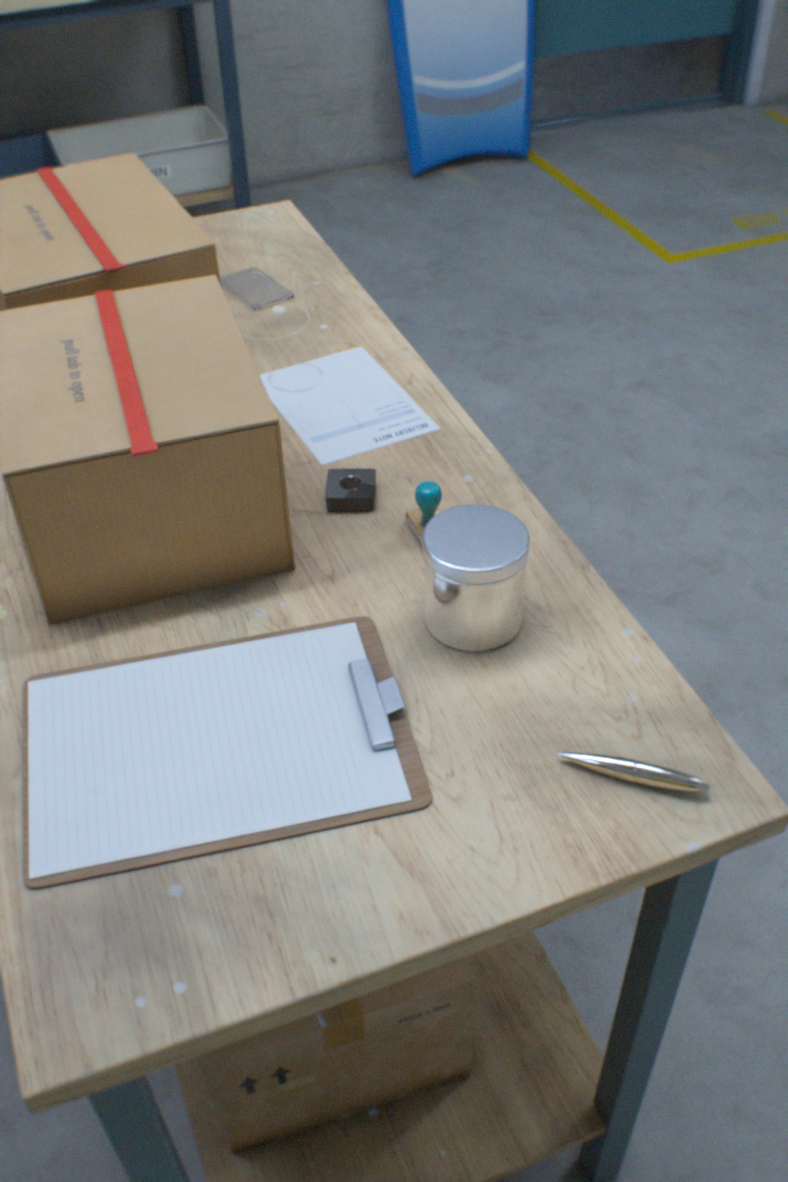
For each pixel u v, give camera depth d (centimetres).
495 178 384.8
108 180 144.5
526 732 93.4
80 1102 150.1
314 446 125.0
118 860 84.3
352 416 129.4
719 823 86.1
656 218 358.1
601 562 231.9
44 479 94.2
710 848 85.1
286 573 109.0
